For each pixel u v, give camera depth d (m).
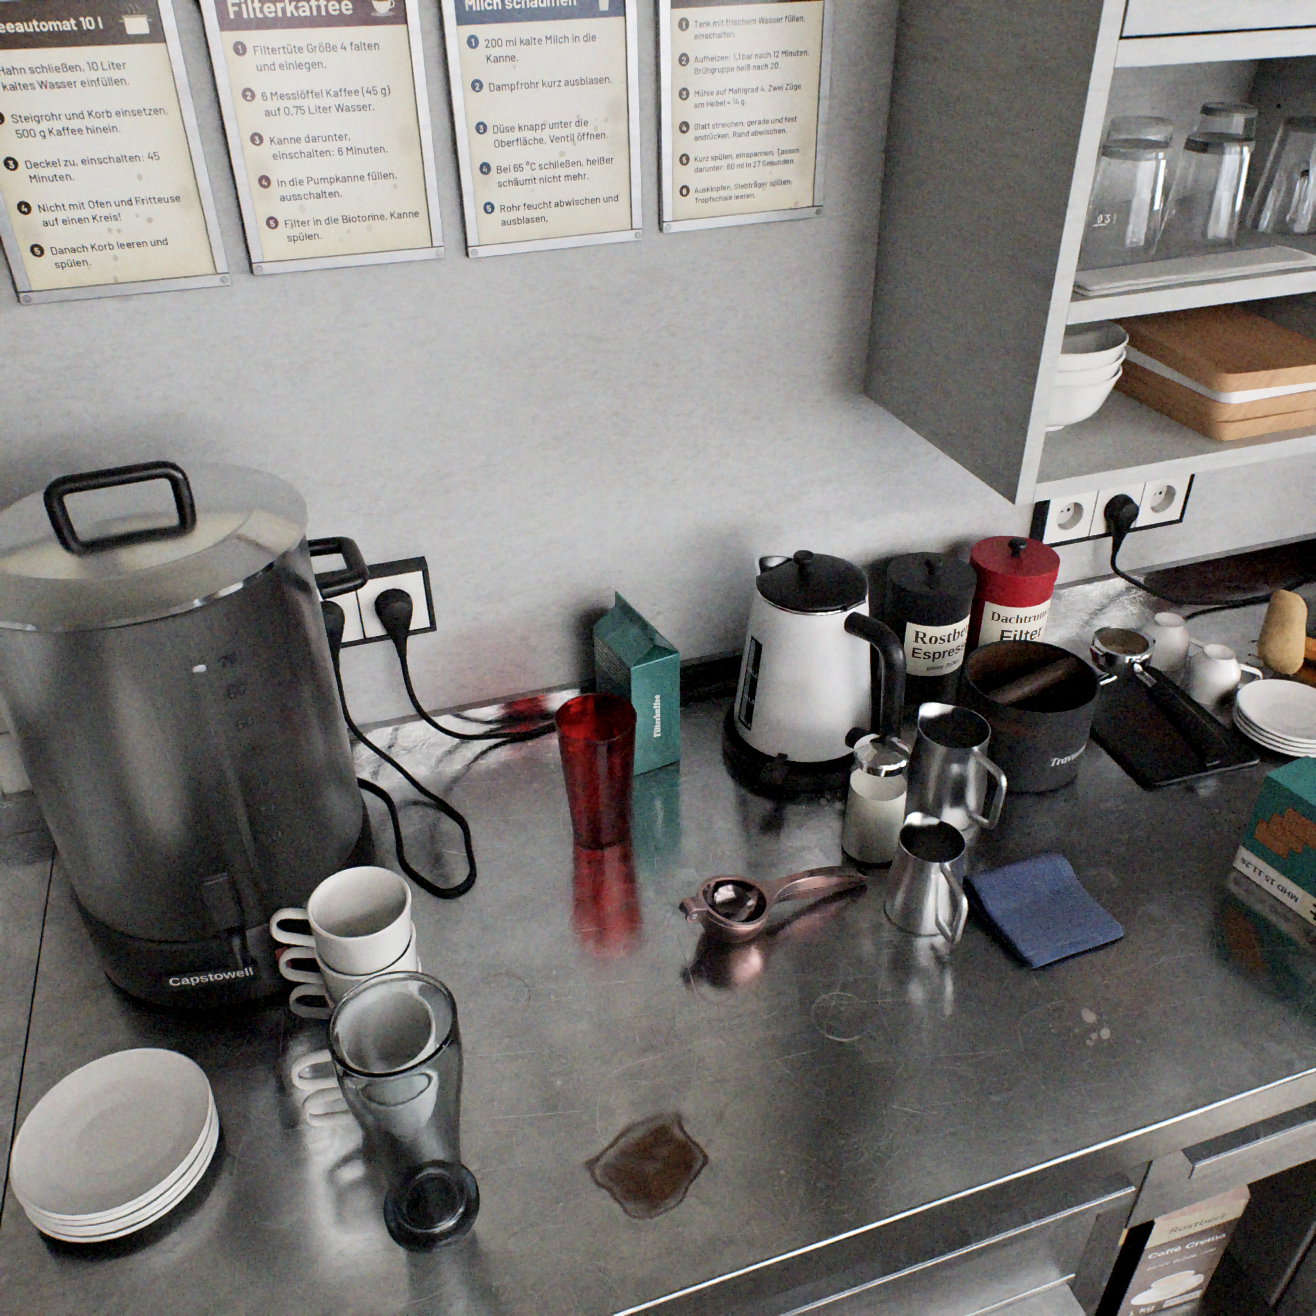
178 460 1.083
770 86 1.069
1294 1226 1.506
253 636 0.866
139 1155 0.870
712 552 1.335
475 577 1.252
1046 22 0.887
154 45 0.901
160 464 0.877
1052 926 1.076
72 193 0.936
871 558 1.416
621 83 1.026
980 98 0.983
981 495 1.419
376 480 1.157
